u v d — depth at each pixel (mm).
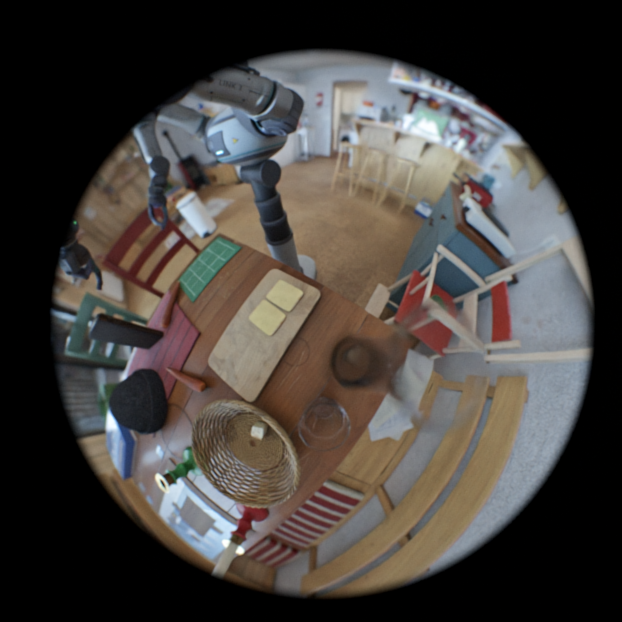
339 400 250
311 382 260
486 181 421
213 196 1922
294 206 1578
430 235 683
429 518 135
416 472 313
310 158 2548
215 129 103
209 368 261
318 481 194
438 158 825
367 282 1195
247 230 1429
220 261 349
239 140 142
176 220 1674
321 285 324
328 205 1585
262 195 352
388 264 1269
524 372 168
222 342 264
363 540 169
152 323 286
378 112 893
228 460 189
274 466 203
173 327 285
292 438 225
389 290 826
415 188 1399
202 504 133
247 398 233
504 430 137
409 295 536
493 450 132
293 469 169
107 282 757
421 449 377
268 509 161
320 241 1343
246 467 194
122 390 130
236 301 311
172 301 296
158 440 183
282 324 278
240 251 362
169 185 1622
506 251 252
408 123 586
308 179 1927
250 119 101
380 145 1080
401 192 1556
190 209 998
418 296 536
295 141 1886
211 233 1445
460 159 616
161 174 116
